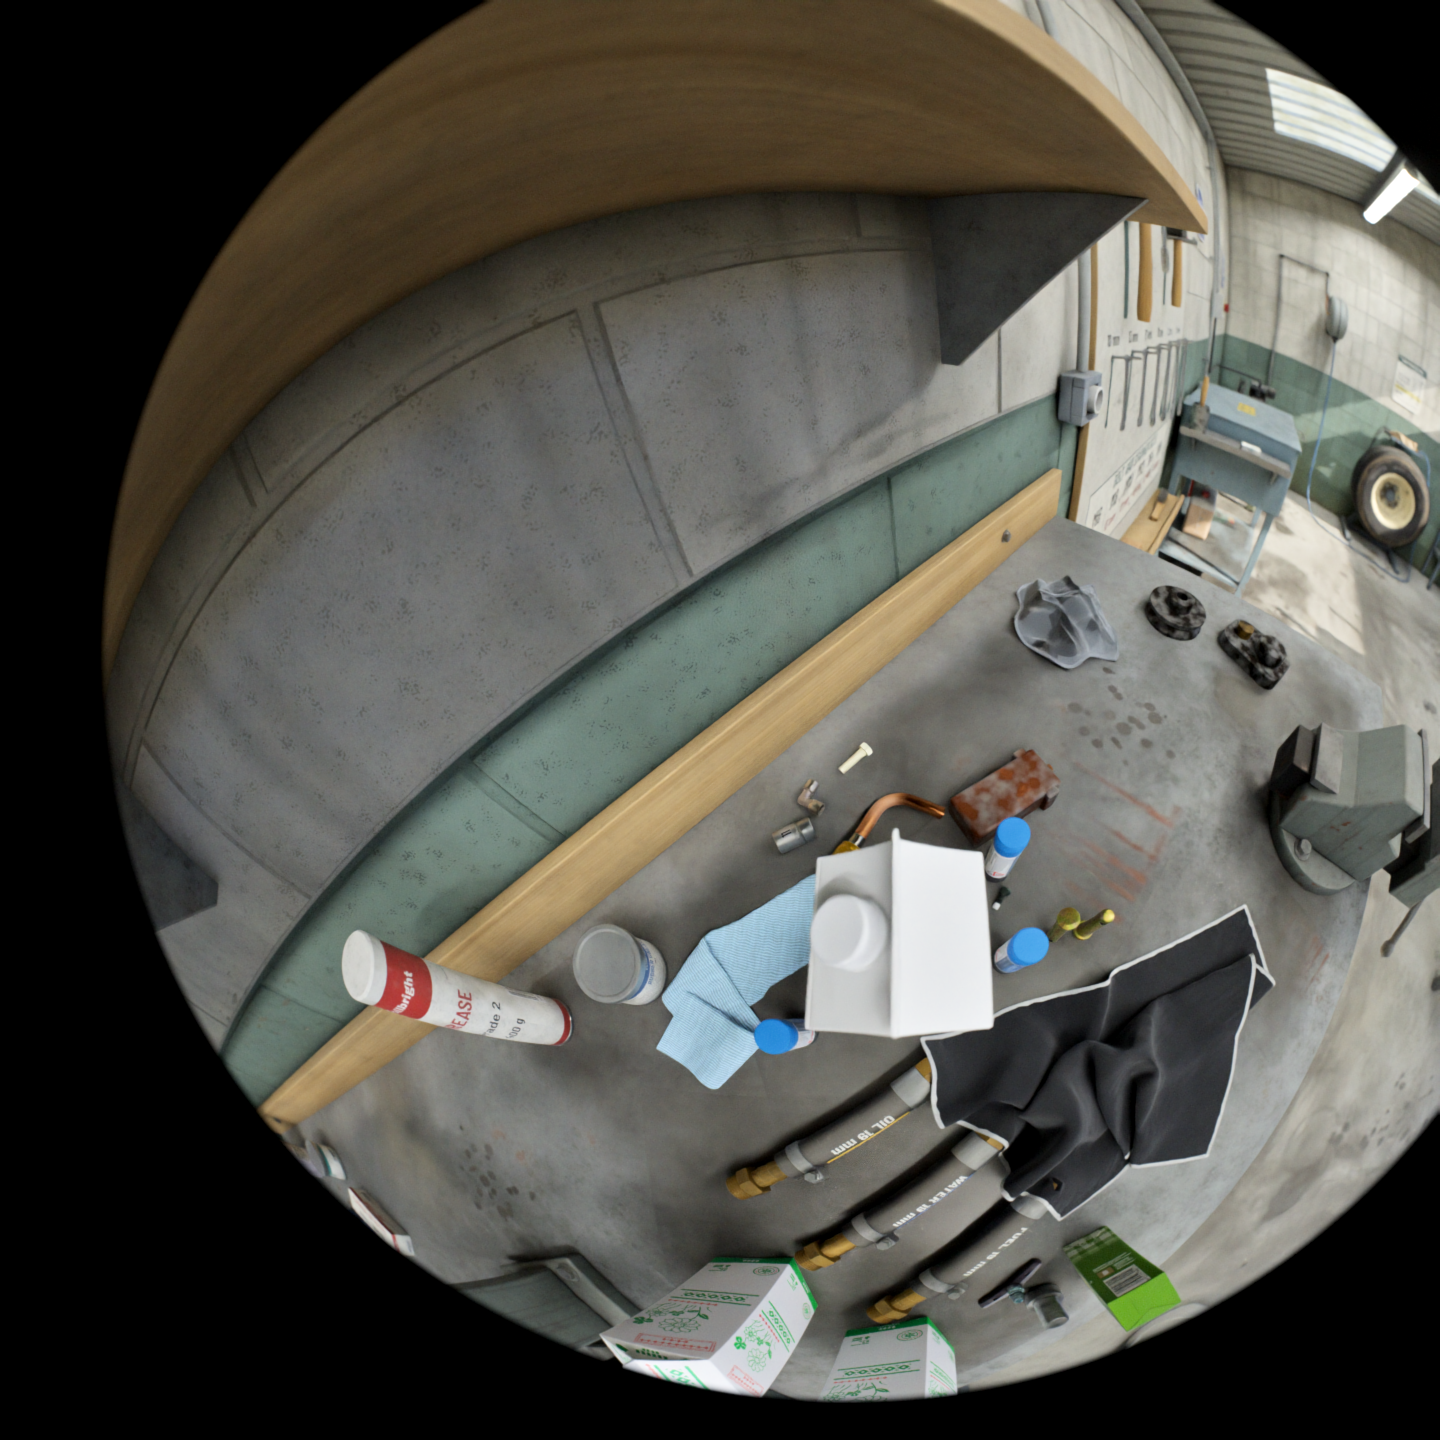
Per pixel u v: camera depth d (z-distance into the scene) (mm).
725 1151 211
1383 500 1622
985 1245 114
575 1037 280
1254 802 349
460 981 198
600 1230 119
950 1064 247
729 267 229
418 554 182
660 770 389
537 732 292
